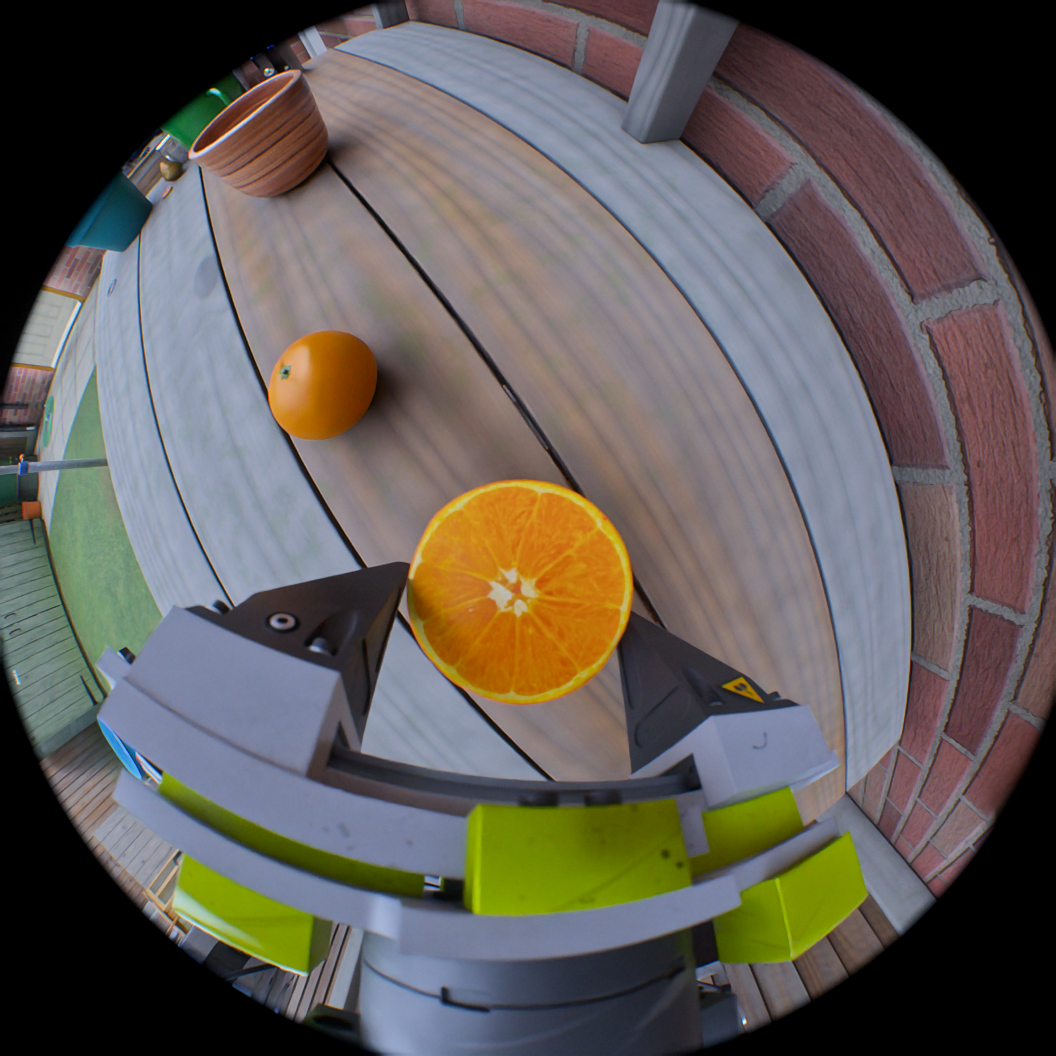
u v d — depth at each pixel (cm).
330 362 10.8
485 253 14.3
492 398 15.5
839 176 6.7
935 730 16.1
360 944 51.9
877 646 18.6
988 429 7.0
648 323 15.0
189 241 12.0
